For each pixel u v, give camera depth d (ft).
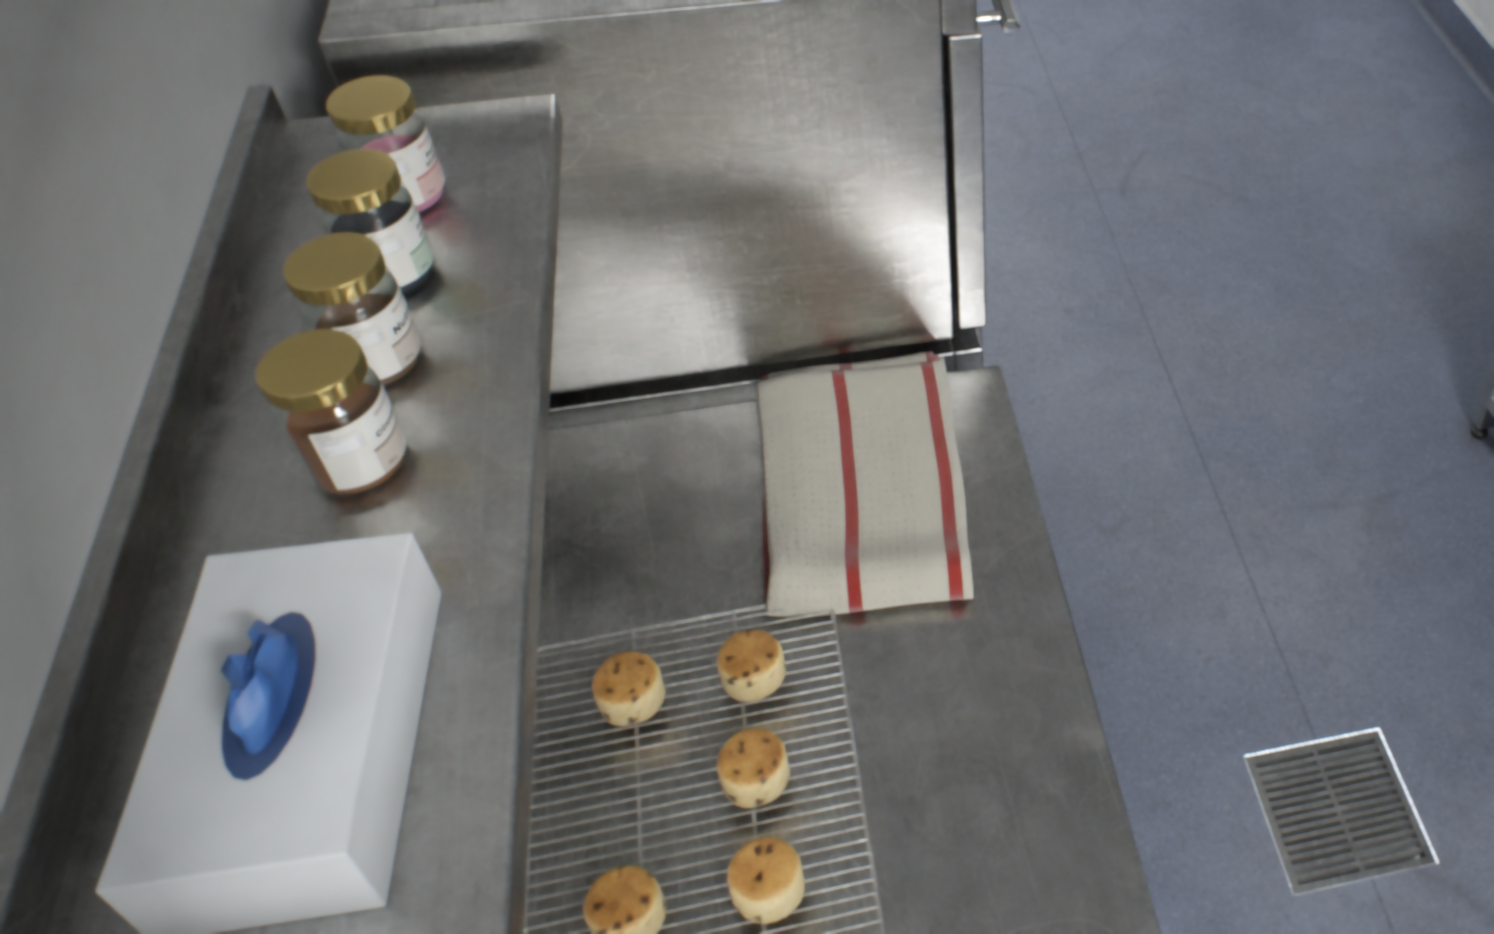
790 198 5.002
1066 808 4.300
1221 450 9.342
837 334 5.524
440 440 3.252
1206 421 9.532
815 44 4.586
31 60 2.885
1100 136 11.939
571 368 5.326
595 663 4.625
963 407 5.530
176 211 3.466
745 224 5.037
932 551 4.835
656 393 5.534
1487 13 12.467
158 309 3.293
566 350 5.257
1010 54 12.843
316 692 2.523
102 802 2.580
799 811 4.267
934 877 4.128
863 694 4.571
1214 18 13.422
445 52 4.304
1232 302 10.432
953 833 4.230
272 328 3.507
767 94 4.677
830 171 4.960
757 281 5.238
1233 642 8.232
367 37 4.212
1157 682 8.017
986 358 9.916
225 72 3.905
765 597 4.817
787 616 4.739
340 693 2.523
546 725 4.453
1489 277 10.734
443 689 2.774
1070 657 4.698
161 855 2.294
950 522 5.008
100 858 2.503
